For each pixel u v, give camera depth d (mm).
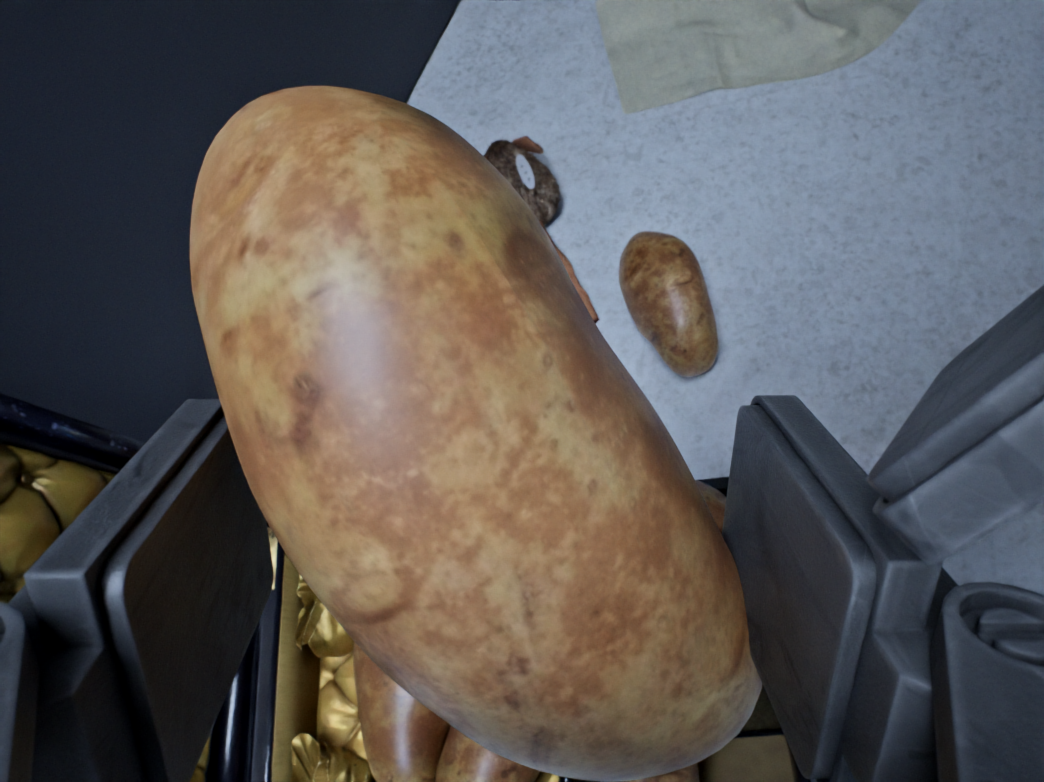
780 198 565
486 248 80
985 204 538
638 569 85
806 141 580
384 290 73
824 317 524
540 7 675
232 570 94
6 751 51
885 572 68
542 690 83
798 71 603
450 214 79
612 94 626
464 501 75
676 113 609
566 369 82
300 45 512
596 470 82
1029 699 56
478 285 77
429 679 83
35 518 300
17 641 60
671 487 93
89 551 67
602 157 603
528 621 79
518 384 77
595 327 97
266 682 390
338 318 73
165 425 91
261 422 78
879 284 527
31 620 71
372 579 79
